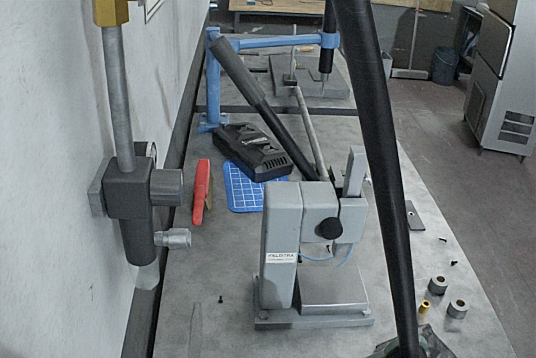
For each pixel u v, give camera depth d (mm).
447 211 2536
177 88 1175
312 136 1301
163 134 957
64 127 375
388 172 280
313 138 1290
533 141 2945
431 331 772
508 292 1975
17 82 277
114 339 531
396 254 324
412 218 1069
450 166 2987
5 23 249
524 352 1660
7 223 267
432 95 4124
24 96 290
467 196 2680
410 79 4462
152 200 470
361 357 734
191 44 1511
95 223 472
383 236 323
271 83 1789
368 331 783
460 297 820
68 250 385
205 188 1040
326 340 765
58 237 361
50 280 339
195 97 1739
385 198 294
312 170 727
